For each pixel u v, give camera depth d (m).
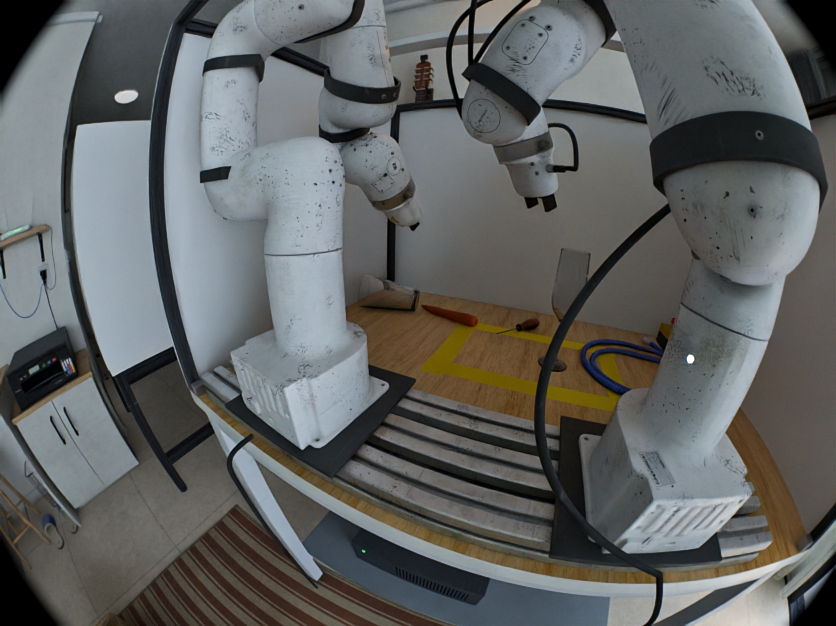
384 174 0.349
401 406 0.322
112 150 0.424
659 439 0.149
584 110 0.525
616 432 0.178
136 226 0.608
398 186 0.377
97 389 0.675
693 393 0.127
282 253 0.220
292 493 1.024
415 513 0.213
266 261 0.233
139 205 0.597
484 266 0.789
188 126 0.257
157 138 0.213
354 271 0.743
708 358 0.118
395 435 0.276
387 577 0.581
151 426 1.145
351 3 0.155
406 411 0.320
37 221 0.376
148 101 1.358
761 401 0.252
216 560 0.620
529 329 0.635
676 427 0.138
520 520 0.189
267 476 1.081
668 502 0.106
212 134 0.200
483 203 0.730
